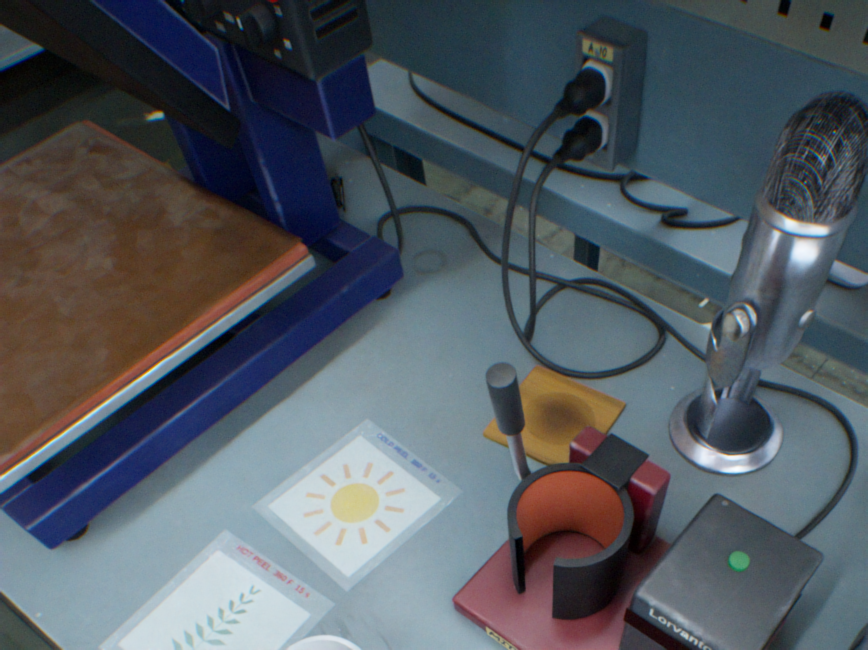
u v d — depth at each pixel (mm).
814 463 697
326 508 675
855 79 525
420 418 727
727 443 687
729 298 567
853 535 658
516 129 963
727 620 461
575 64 611
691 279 865
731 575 477
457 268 833
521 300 807
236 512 674
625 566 609
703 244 850
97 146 731
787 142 451
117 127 2554
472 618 596
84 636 615
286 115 620
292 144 689
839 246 499
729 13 546
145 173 709
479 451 707
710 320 2078
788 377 750
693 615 463
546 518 596
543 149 941
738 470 682
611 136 639
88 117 2585
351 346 775
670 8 570
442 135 957
